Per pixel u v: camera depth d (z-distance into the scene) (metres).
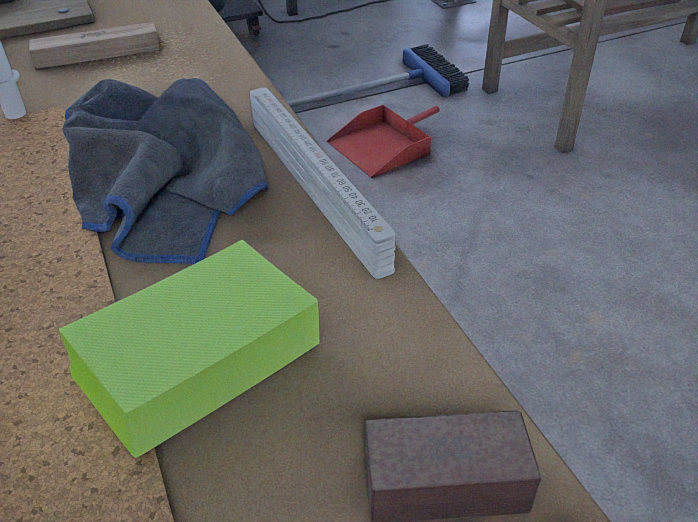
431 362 0.417
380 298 0.459
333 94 2.277
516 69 2.440
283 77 2.430
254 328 0.387
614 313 1.544
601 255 1.691
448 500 0.329
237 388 0.391
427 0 2.933
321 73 2.447
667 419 1.331
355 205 0.480
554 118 2.183
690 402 1.360
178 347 0.375
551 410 1.352
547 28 1.941
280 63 2.513
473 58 2.512
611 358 1.447
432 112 2.110
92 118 0.538
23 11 0.813
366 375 0.411
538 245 1.724
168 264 0.489
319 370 0.414
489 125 2.159
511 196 1.879
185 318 0.392
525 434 0.341
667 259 1.675
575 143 2.072
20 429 0.381
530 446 0.336
